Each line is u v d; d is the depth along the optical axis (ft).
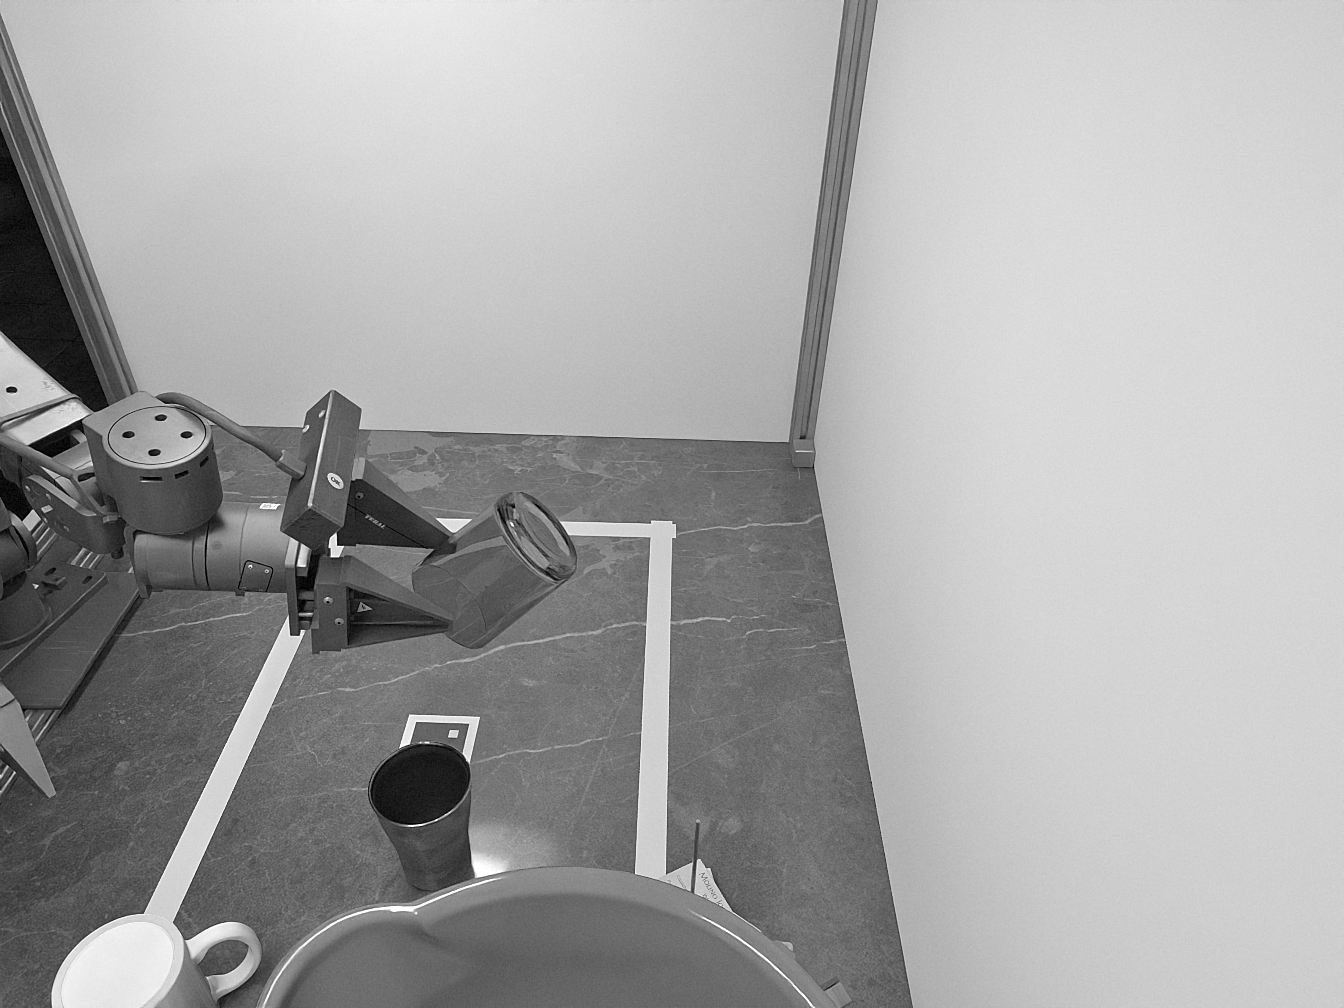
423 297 3.963
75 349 10.180
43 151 3.585
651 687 3.187
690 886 2.546
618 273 3.880
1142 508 1.313
